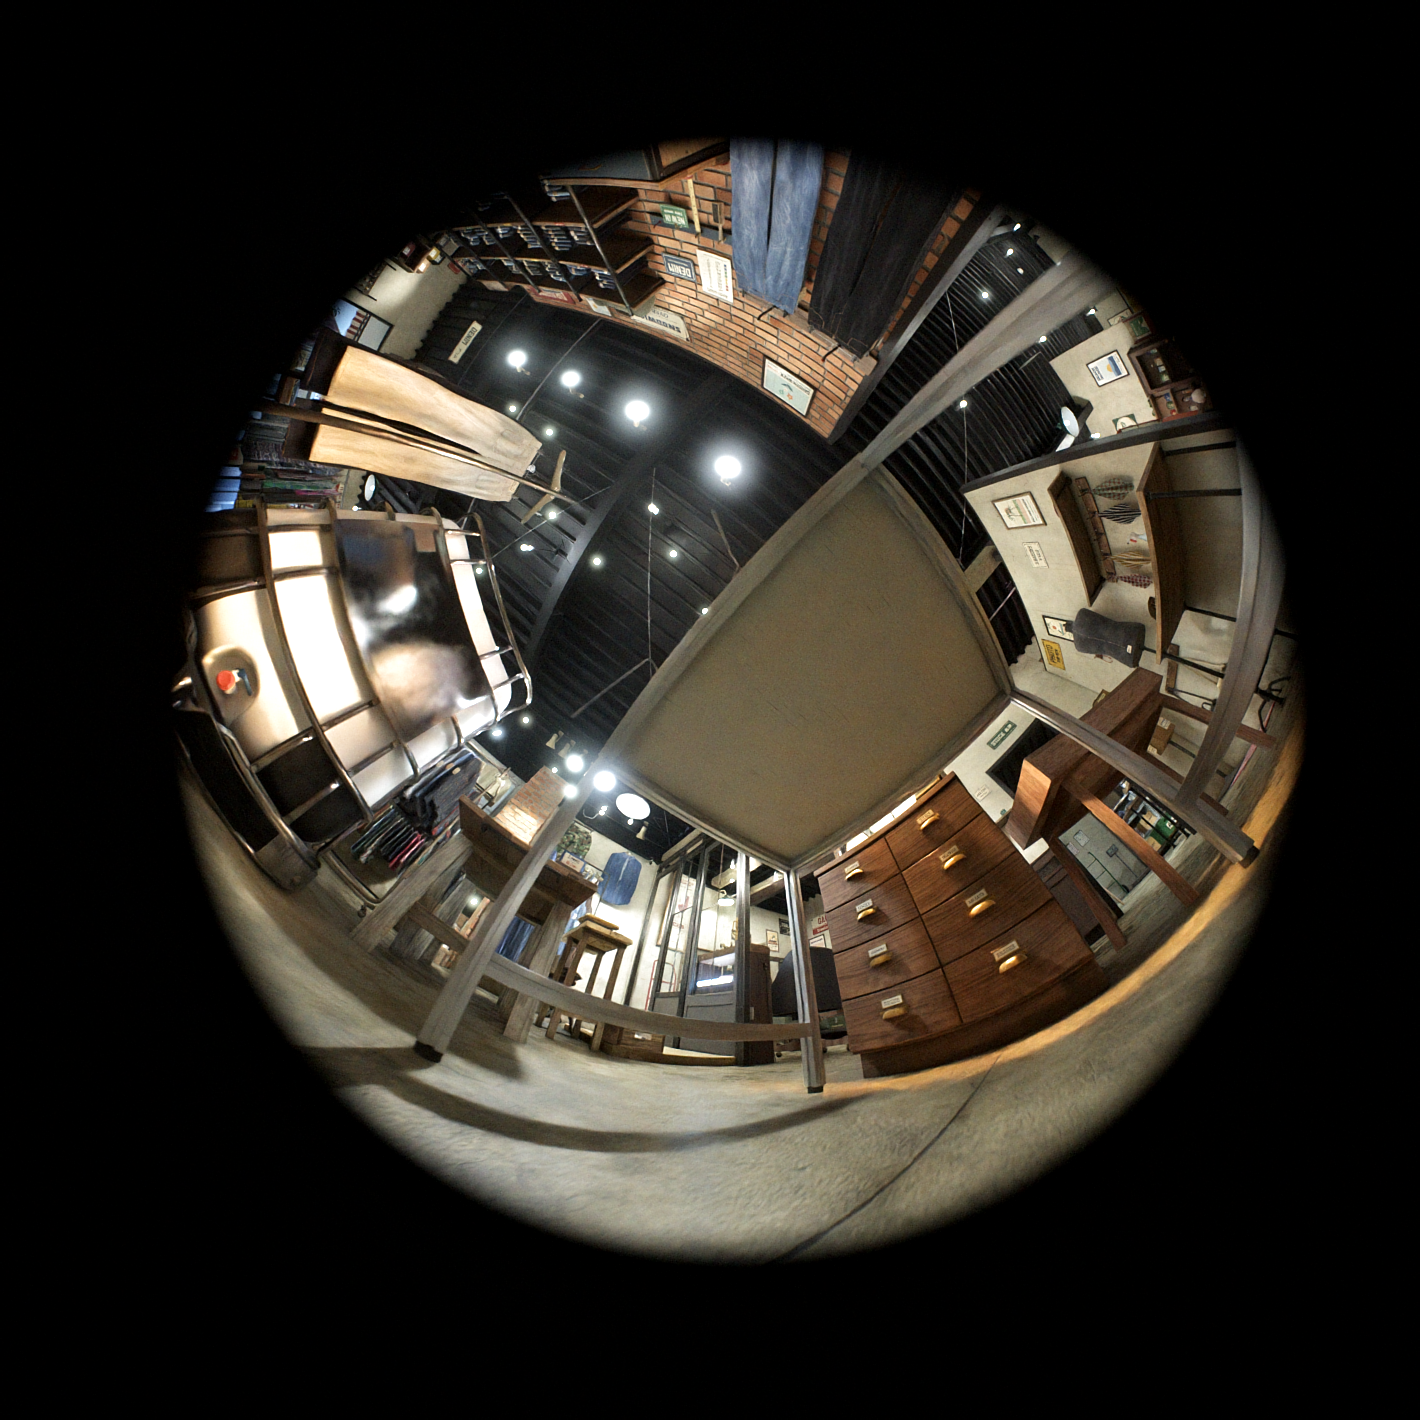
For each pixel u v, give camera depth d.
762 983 1.384
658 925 2.983
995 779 2.233
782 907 4.679
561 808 0.570
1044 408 1.096
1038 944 0.282
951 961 0.435
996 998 0.266
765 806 0.933
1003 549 1.654
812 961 1.560
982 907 0.464
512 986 0.218
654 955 2.579
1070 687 1.817
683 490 2.135
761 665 0.722
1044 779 0.605
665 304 0.712
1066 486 0.669
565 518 2.184
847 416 1.225
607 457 1.937
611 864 3.227
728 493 2.154
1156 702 0.384
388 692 0.405
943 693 0.746
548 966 0.624
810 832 0.996
